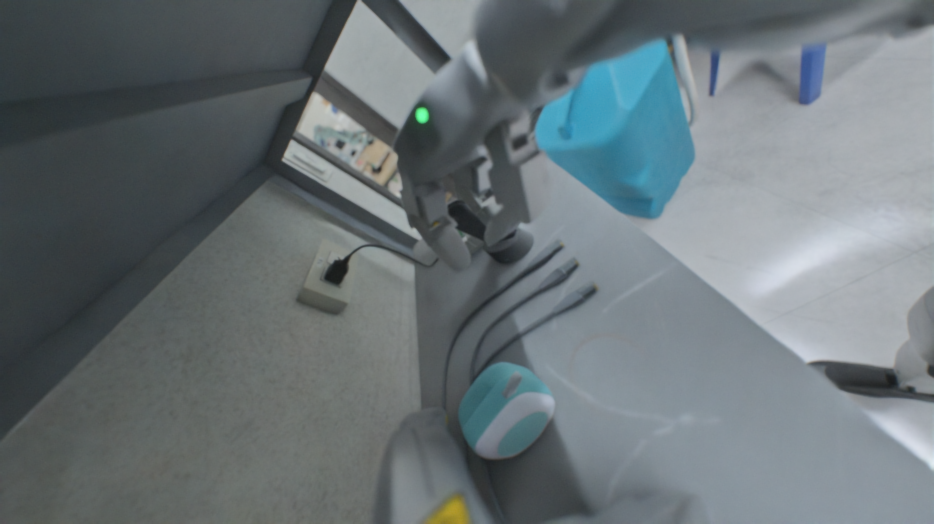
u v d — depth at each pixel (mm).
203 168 252
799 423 113
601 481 164
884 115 593
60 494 137
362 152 6333
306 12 269
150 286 218
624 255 224
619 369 188
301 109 396
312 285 340
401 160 145
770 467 114
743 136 845
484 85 97
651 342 179
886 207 536
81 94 104
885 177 554
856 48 687
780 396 122
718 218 808
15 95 83
